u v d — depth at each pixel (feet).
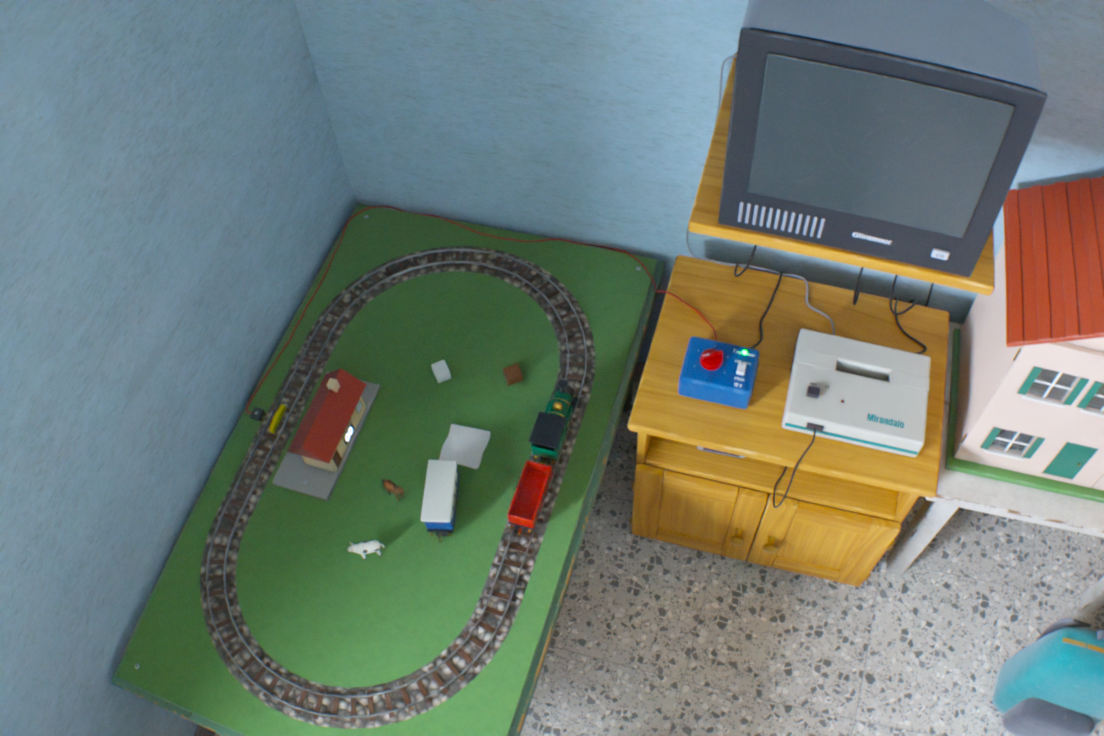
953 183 3.319
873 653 6.244
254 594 5.035
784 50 3.113
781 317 5.547
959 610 6.353
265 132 5.454
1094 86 4.052
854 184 3.506
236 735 4.591
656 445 5.777
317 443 5.201
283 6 5.270
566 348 5.859
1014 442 4.878
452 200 6.565
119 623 4.910
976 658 6.120
